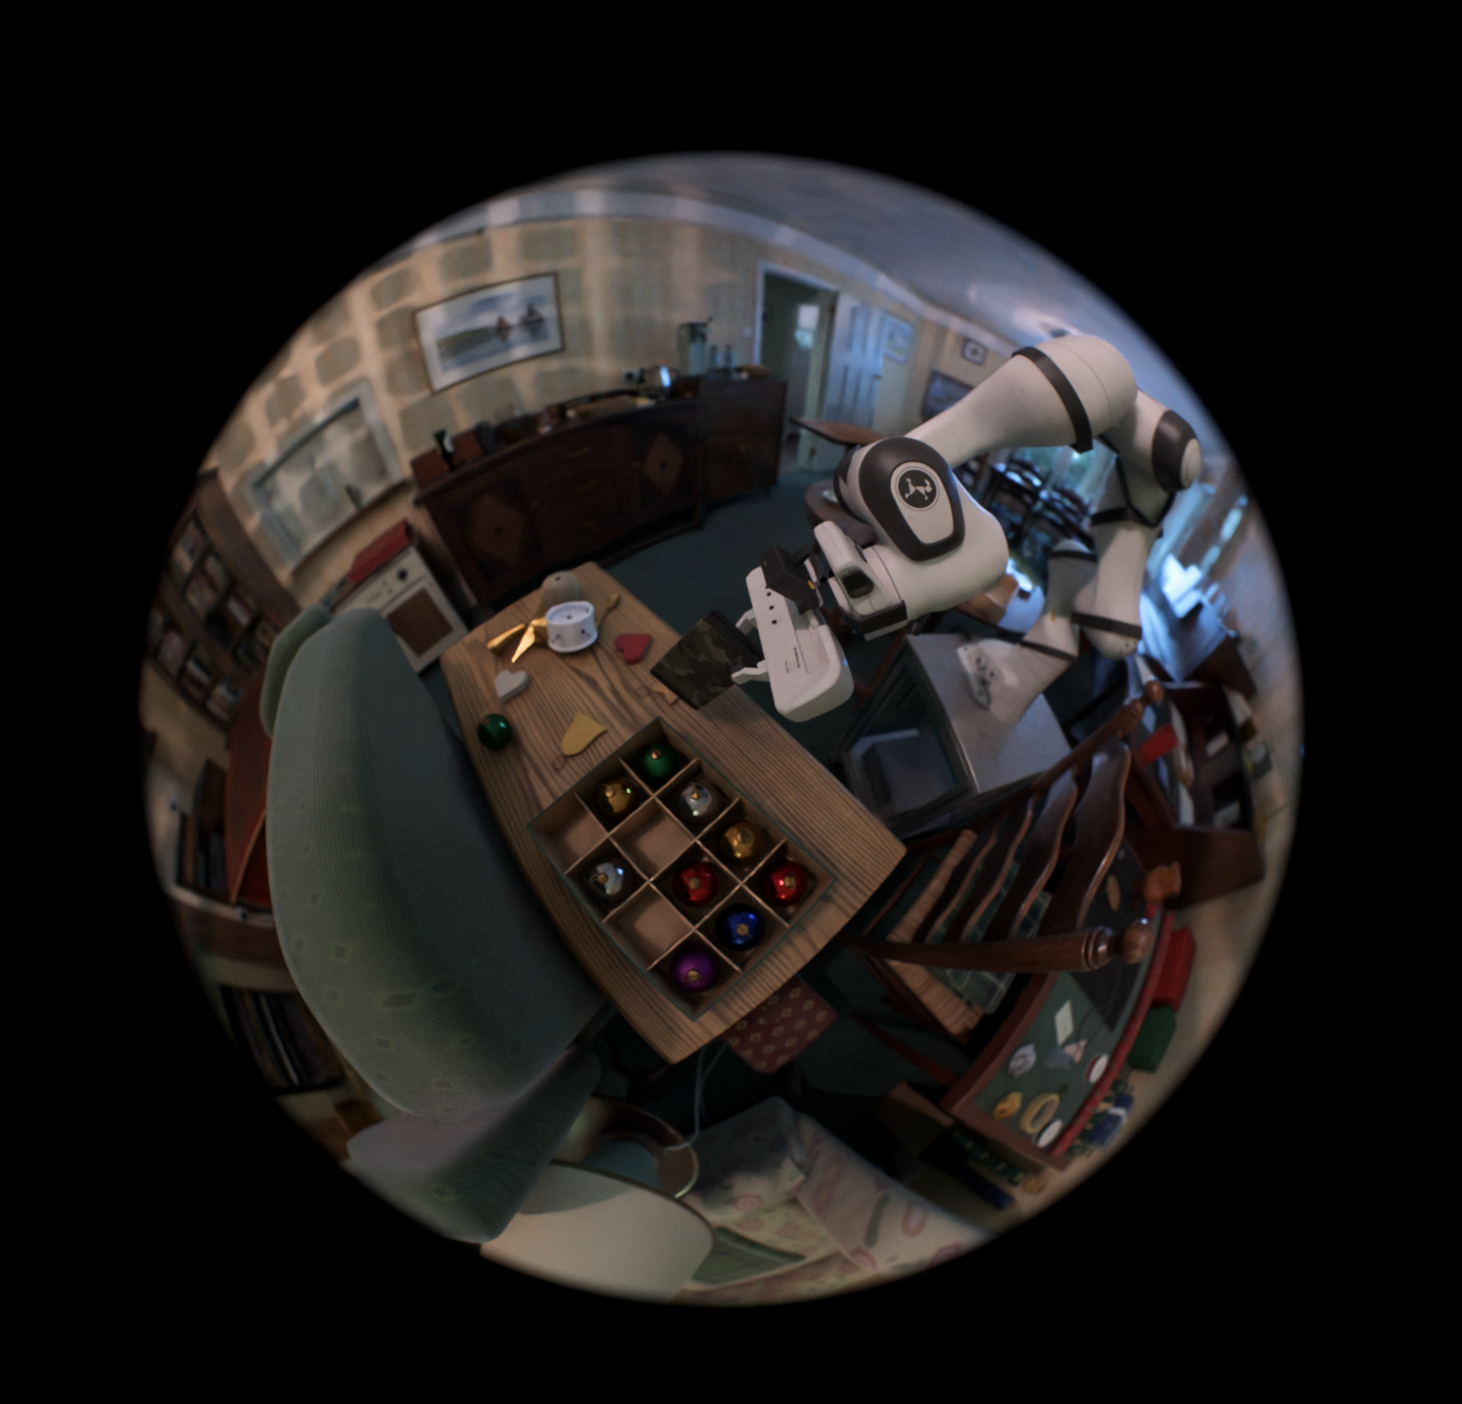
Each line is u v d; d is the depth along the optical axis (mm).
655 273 675
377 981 95
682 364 1243
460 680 568
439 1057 93
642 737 449
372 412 501
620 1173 172
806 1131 393
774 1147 344
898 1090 613
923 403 2573
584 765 486
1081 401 75
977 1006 460
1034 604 754
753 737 512
